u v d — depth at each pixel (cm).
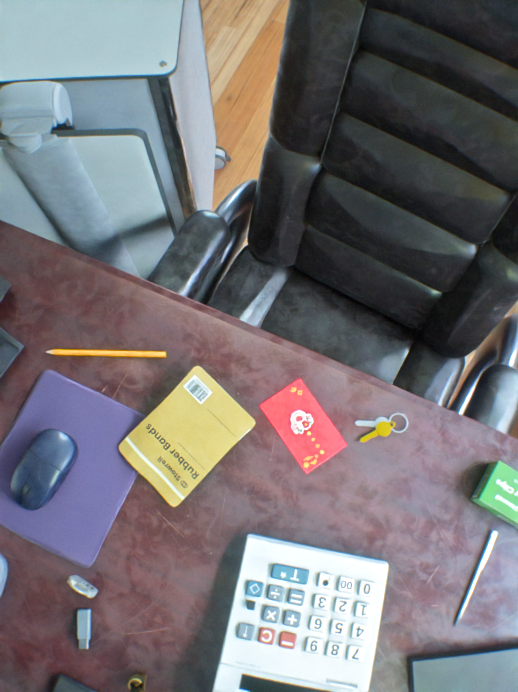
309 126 85.0
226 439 77.2
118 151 86.2
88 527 76.1
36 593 74.0
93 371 81.9
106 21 84.0
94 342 83.1
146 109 91.2
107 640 72.5
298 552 73.5
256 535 75.2
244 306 111.1
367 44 71.4
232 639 69.3
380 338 111.0
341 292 112.2
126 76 81.3
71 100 88.6
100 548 75.6
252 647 68.9
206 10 193.4
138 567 75.0
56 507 76.7
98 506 76.8
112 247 116.8
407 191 85.0
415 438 79.2
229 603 73.8
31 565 75.0
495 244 86.4
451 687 68.7
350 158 86.3
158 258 125.4
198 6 117.2
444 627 72.7
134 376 81.7
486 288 90.6
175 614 73.4
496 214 81.7
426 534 75.9
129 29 83.5
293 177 93.9
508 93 66.1
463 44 64.6
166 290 85.0
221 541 75.9
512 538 75.5
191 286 97.5
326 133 86.5
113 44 82.7
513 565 74.6
